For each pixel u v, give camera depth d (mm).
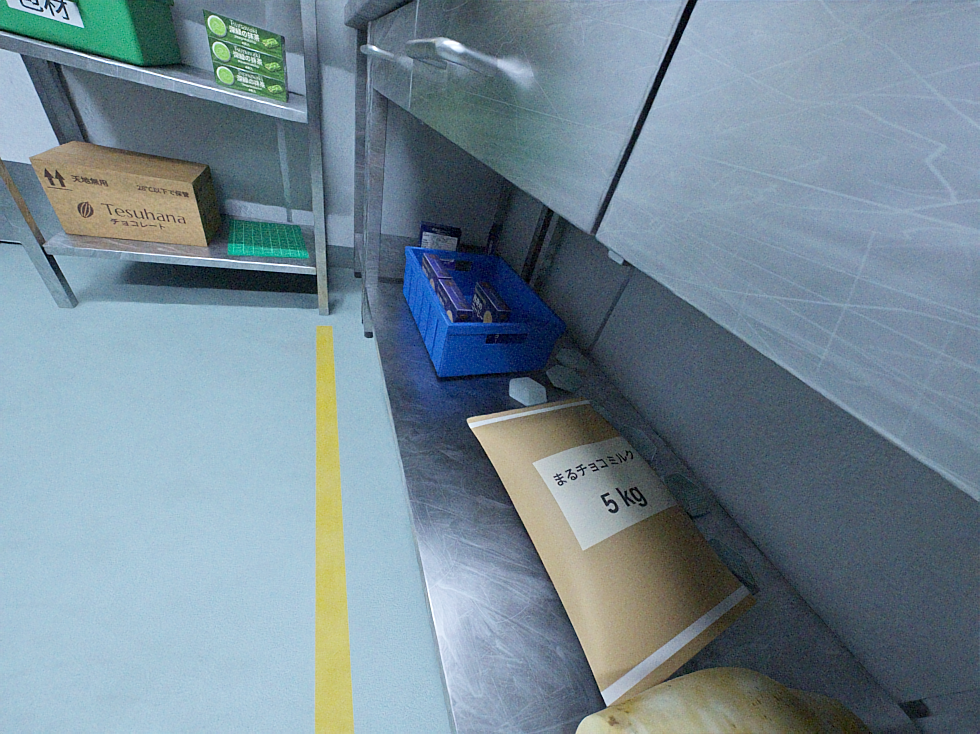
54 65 919
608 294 1035
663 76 122
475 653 424
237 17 977
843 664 532
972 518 458
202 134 1104
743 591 507
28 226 810
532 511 501
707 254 106
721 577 500
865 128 74
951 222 64
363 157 1217
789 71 86
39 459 639
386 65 589
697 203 108
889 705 503
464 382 823
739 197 97
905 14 68
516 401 819
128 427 728
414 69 419
